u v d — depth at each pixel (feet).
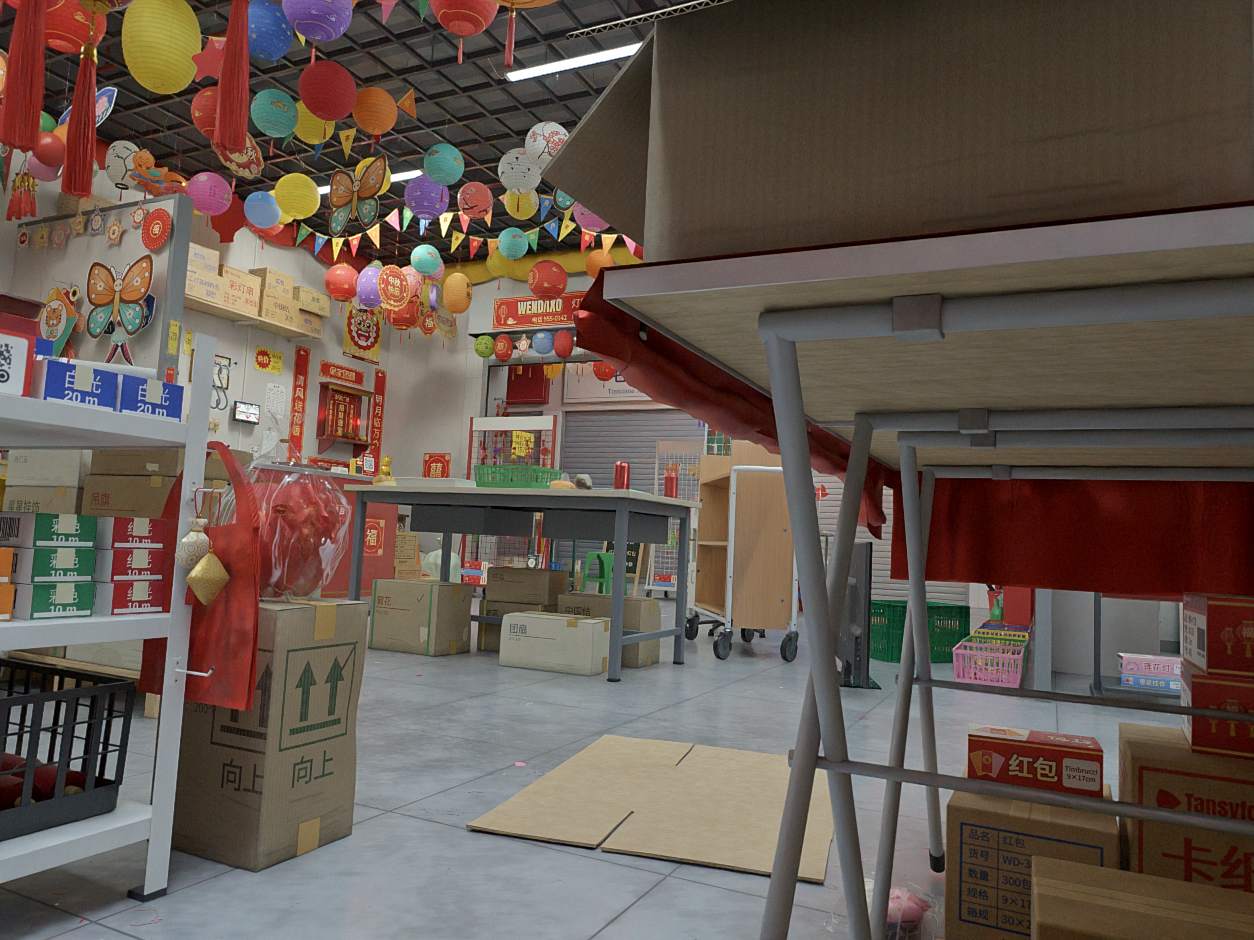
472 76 23.659
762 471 14.389
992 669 12.405
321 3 12.464
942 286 1.789
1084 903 3.031
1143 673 11.870
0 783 3.982
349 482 19.454
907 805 6.440
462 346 28.824
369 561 20.046
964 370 2.573
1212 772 3.766
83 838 3.906
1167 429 3.401
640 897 4.521
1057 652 14.941
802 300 1.940
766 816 5.937
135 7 13.881
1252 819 3.688
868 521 5.328
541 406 43.142
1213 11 1.553
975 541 5.281
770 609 14.563
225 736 4.758
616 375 41.150
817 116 1.878
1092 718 10.515
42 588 3.886
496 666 12.269
